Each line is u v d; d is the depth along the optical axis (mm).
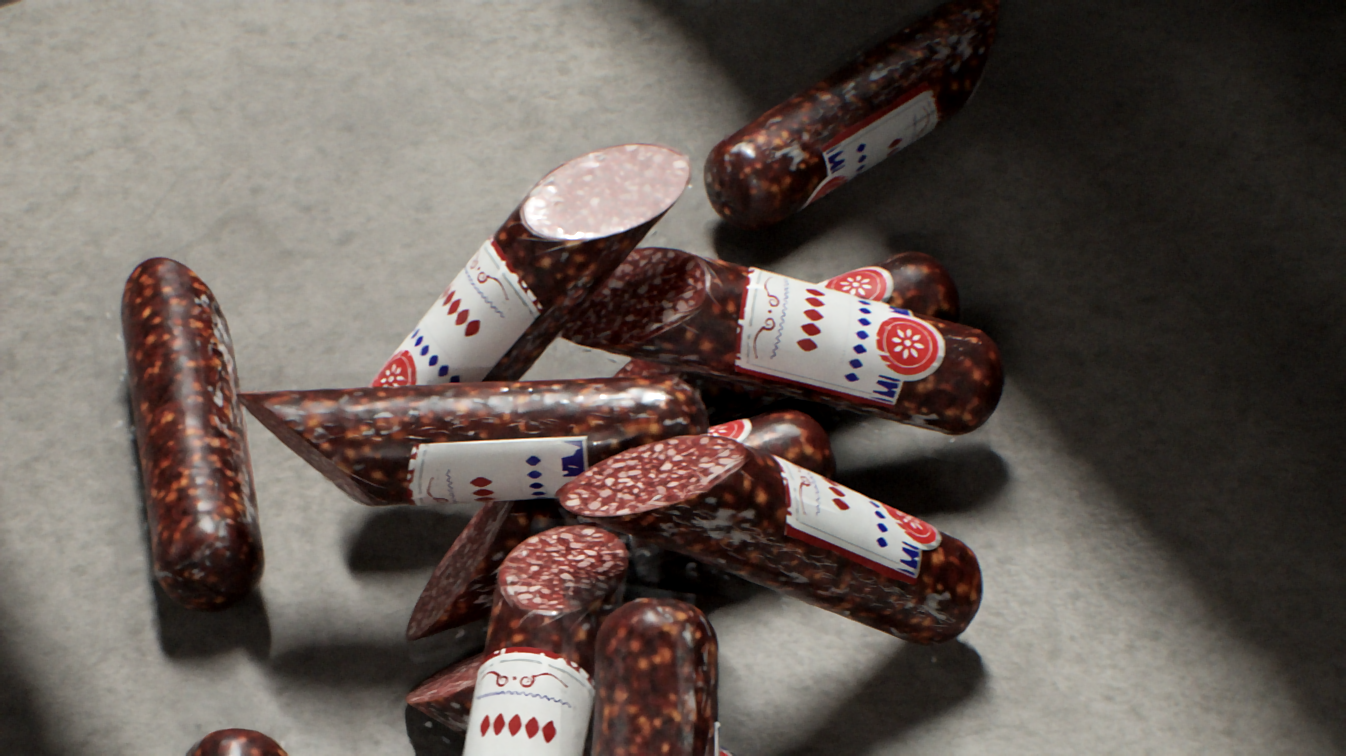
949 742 1234
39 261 1465
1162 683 1244
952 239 1422
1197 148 1450
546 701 1155
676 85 1509
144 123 1525
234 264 1451
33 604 1323
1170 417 1338
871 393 1288
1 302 1449
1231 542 1289
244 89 1535
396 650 1289
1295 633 1254
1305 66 1483
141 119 1527
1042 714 1239
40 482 1370
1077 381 1356
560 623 1165
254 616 1308
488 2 1564
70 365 1417
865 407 1296
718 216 1444
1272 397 1341
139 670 1294
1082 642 1261
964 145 1463
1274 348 1360
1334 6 1511
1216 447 1324
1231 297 1383
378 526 1335
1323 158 1439
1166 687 1242
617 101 1504
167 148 1511
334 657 1289
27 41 1577
